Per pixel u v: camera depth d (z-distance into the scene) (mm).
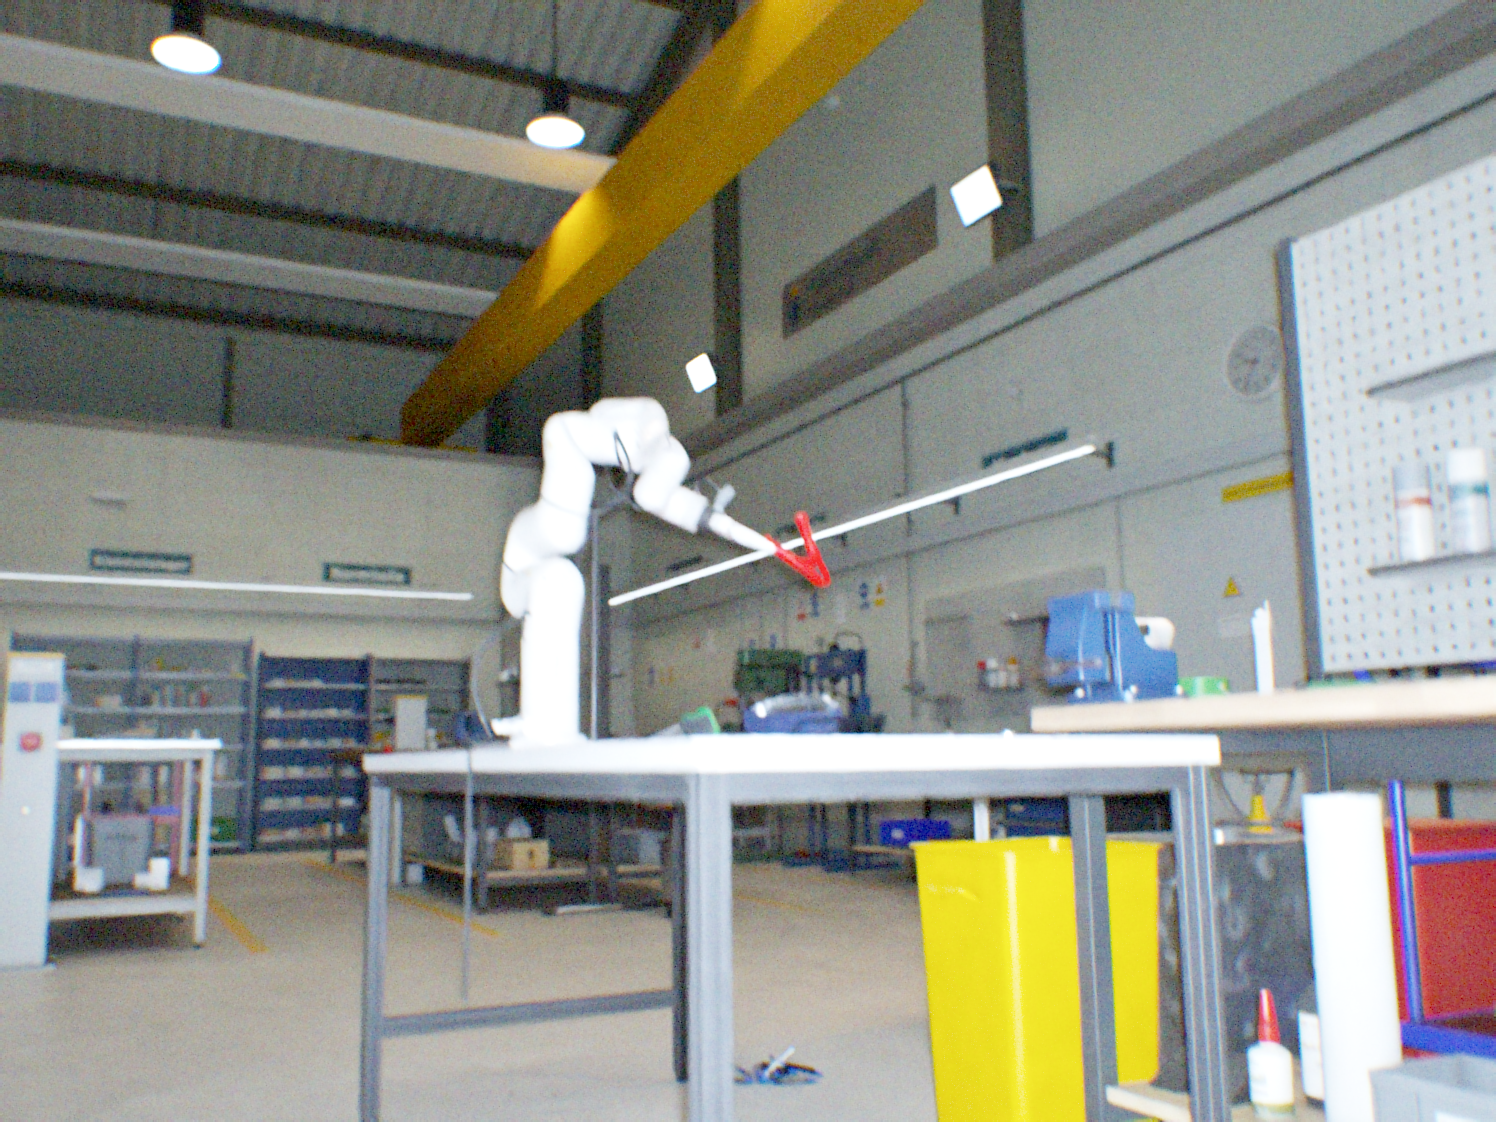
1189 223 7367
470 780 2136
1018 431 8640
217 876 9592
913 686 9452
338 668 13101
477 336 15002
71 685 12029
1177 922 2657
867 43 8075
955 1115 2517
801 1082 3170
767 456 11871
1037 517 8361
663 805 6983
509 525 14105
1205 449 7169
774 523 11678
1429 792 5868
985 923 2445
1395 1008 1952
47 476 12176
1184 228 7399
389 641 13368
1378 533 2595
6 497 12002
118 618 12279
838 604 10596
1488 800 5633
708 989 1440
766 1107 2953
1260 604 6398
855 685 10299
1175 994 2658
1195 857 1801
